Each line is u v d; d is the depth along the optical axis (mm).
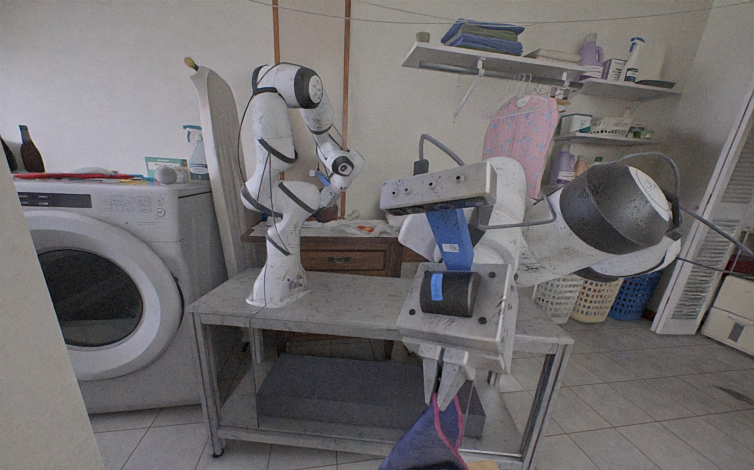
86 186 931
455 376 218
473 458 942
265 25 1542
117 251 936
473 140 1935
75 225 890
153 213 975
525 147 1646
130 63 1491
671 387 1533
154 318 1034
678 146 2125
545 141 1527
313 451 1073
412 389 1076
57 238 907
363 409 1002
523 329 827
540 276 347
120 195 949
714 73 1930
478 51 1496
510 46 1528
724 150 1725
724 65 1882
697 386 1552
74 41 1427
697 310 2030
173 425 1148
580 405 1372
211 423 977
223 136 1318
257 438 985
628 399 1429
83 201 929
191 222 1114
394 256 1427
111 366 1051
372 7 1602
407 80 1749
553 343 796
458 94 1826
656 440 1204
